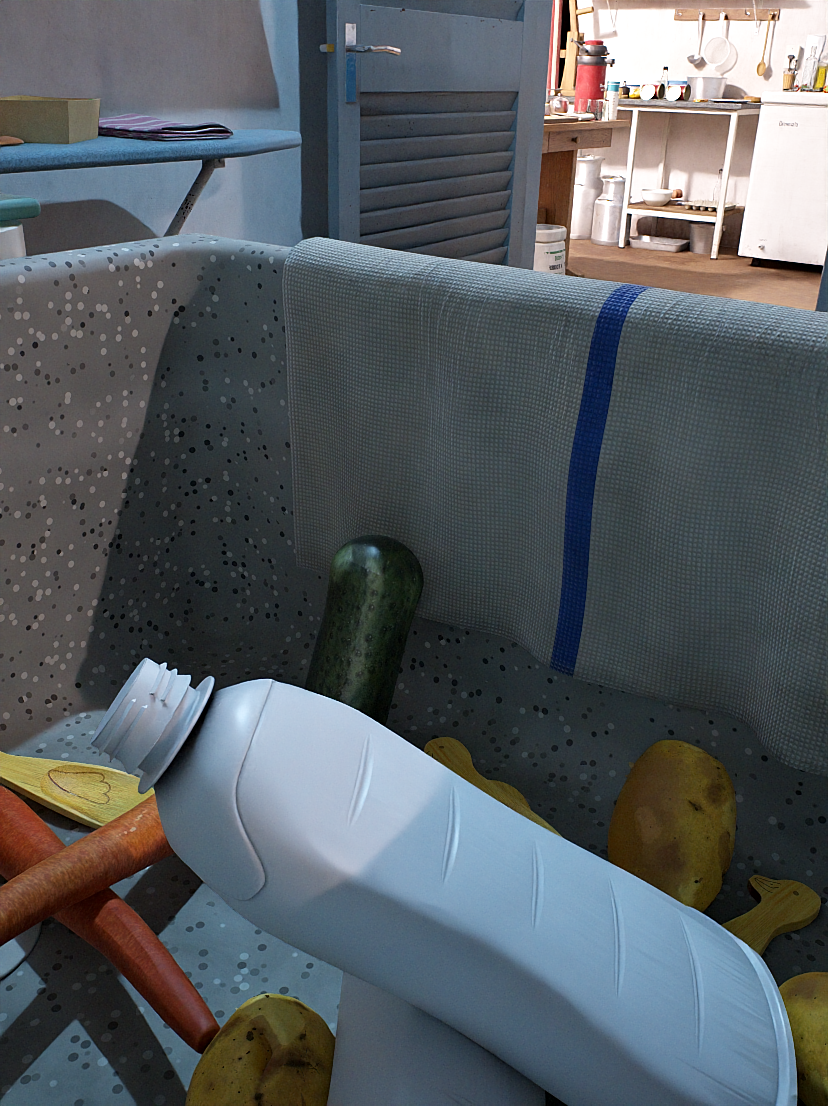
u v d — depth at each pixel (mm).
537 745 631
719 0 6110
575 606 575
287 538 716
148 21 2081
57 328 603
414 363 599
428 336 583
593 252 6221
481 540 604
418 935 338
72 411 627
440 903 342
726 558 521
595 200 6579
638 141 6666
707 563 524
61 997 464
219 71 2264
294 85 2462
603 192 6432
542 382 552
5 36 1844
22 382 593
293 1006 401
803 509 489
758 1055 384
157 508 708
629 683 577
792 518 495
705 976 395
